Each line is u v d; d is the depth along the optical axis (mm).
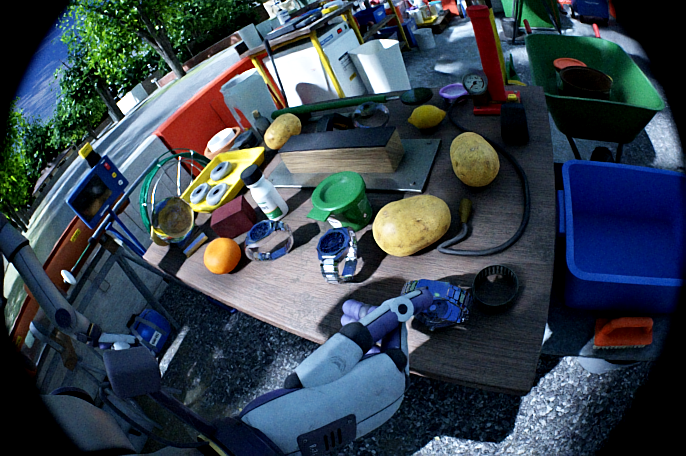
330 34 2095
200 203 770
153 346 1502
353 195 443
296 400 160
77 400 110
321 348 191
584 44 1078
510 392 257
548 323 534
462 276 364
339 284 432
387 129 526
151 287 1832
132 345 595
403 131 626
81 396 130
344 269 444
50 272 990
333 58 2105
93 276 1537
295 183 633
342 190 474
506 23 2467
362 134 546
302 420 152
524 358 264
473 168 402
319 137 601
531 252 341
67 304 472
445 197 462
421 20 3439
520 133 451
